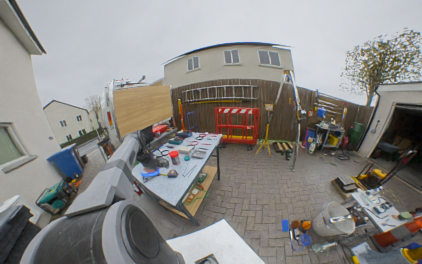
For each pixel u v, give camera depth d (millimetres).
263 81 1966
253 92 2203
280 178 1206
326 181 616
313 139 1611
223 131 2949
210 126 3037
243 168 1676
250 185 1264
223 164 1864
